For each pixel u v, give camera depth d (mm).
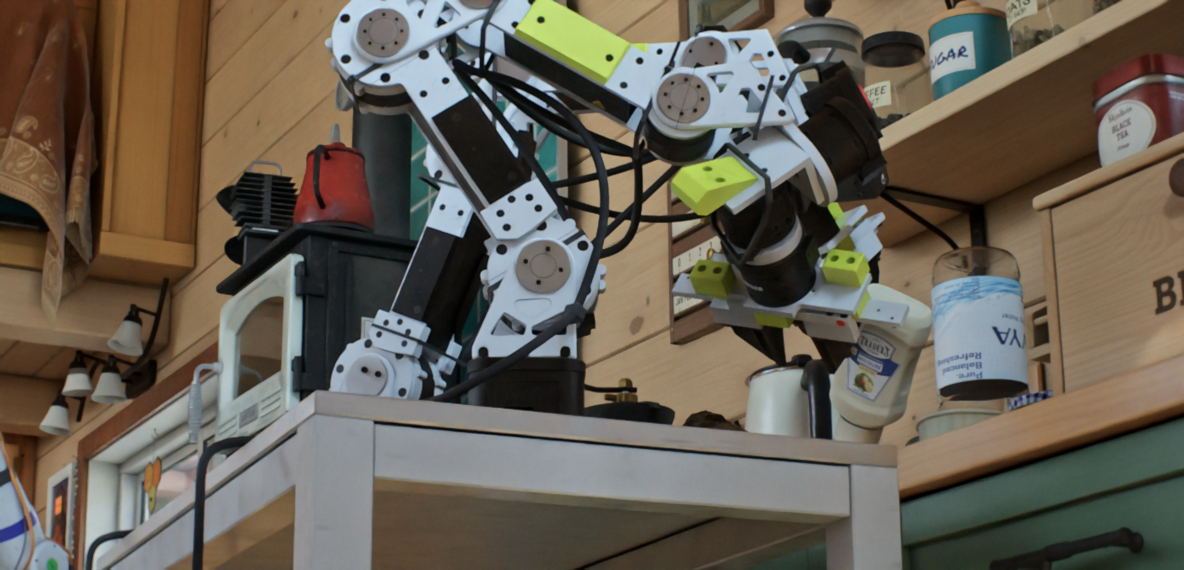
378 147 3430
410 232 3668
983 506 1535
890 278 2460
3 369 5747
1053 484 1469
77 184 4754
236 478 1475
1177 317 1467
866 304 1650
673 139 1594
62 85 4878
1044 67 1943
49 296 4748
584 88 1636
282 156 4442
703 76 1595
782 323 1657
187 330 4871
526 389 1518
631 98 1597
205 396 4819
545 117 1672
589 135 1614
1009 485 1512
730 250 1607
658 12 3057
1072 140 2127
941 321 1960
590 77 1603
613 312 3050
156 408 4957
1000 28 2108
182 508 1613
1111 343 1523
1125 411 1388
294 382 3094
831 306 1632
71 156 4935
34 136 4739
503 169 1575
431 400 1447
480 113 1588
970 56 2092
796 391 2180
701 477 1406
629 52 1609
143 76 4960
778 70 1784
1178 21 1839
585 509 1607
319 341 3138
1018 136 2116
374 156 3426
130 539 1784
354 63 1607
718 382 2768
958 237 2355
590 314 1571
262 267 3338
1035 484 1486
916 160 2183
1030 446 1471
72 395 5271
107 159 4846
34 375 5818
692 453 1410
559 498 1375
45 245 4916
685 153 1624
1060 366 1569
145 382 5051
